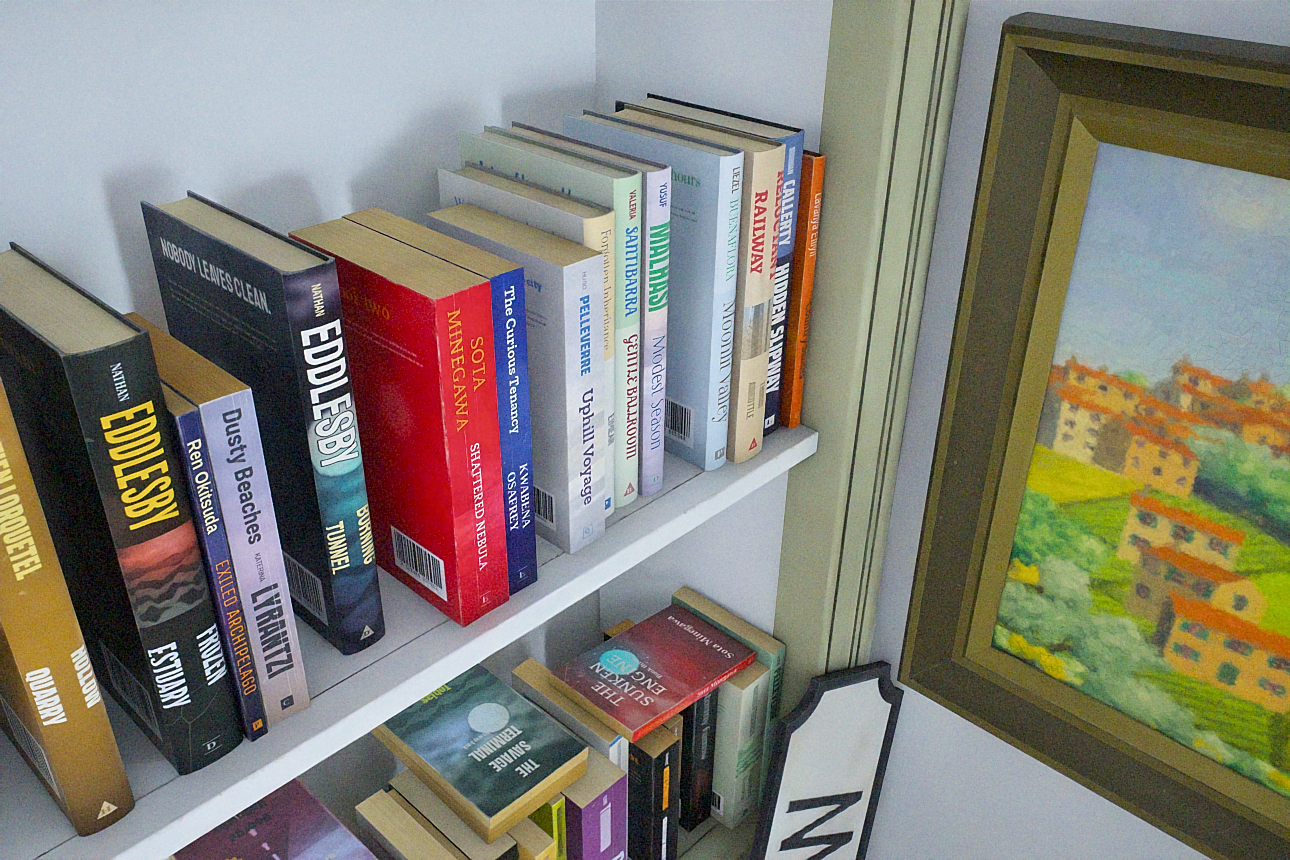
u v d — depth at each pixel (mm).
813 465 967
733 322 837
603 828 959
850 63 798
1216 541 840
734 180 772
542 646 1243
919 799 1200
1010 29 771
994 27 837
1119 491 881
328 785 1065
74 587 620
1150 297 805
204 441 534
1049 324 860
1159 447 844
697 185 784
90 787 556
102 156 702
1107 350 844
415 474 685
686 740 1083
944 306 955
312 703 653
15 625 497
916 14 773
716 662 1054
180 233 632
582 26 959
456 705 980
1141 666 928
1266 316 754
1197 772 918
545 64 944
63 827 572
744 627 1099
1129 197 788
